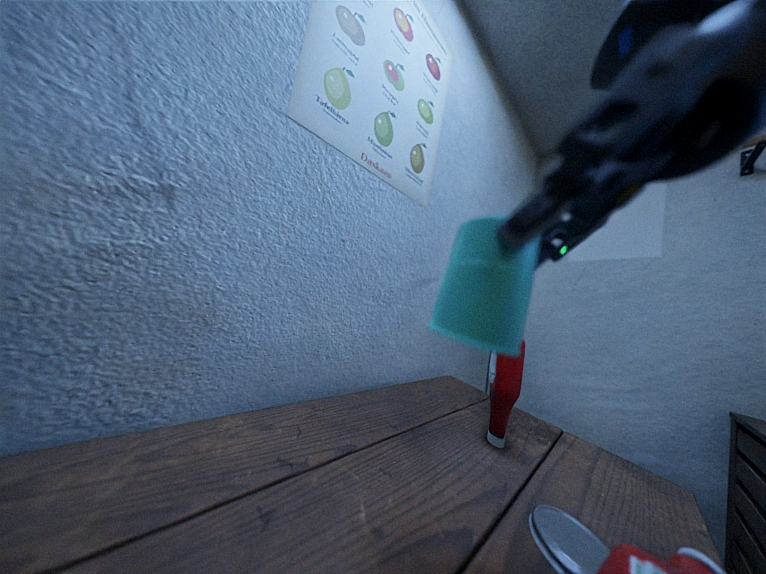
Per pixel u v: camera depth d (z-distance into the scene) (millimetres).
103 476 194
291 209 372
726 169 698
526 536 202
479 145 782
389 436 322
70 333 232
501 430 336
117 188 247
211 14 292
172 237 279
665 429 706
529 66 801
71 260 230
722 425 626
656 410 728
